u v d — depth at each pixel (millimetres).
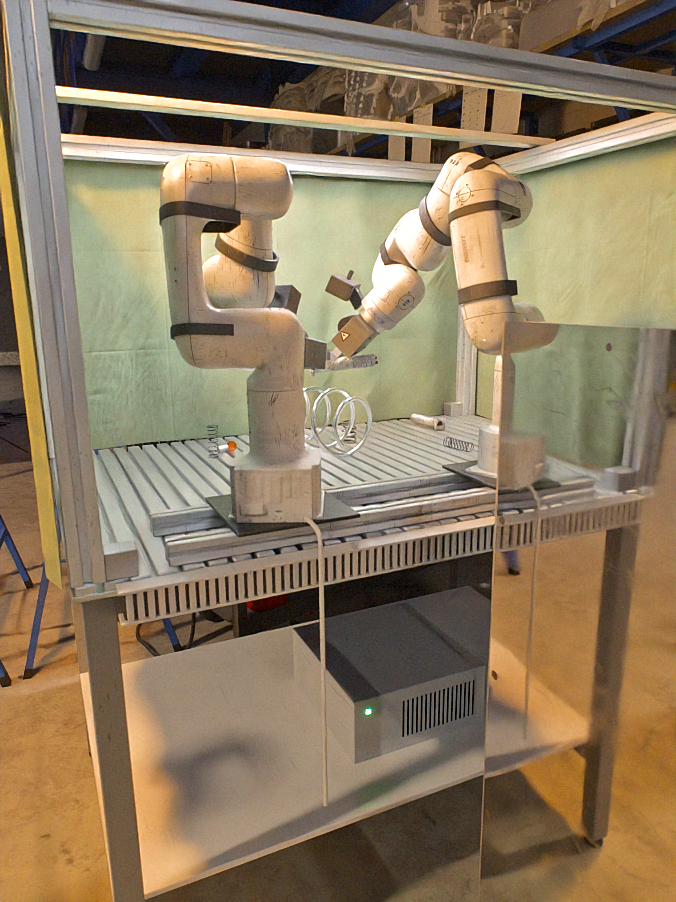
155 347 1539
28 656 1934
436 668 1317
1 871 1295
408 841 1353
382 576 2120
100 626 826
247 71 7525
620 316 1410
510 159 1578
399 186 1702
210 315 855
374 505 991
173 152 1419
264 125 7267
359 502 1088
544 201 1565
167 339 1544
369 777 1206
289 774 1216
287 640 1687
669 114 1189
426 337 1816
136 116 9317
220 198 857
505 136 1438
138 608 801
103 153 1356
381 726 1247
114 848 897
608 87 965
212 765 1242
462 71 864
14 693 1877
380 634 1451
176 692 1472
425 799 1465
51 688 1899
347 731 1251
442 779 1199
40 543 3020
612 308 1423
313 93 5127
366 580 2076
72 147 1339
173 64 7159
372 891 1241
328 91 4937
